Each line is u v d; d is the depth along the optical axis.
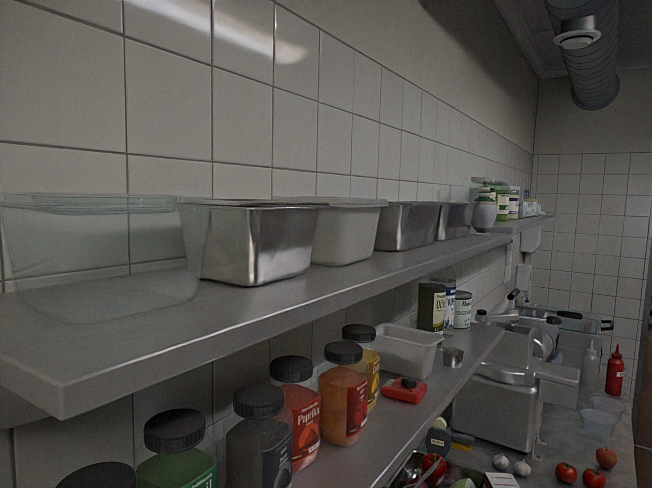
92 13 0.531
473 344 1.307
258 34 0.773
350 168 1.087
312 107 0.927
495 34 2.178
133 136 0.590
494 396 1.630
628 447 1.678
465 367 1.129
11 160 0.473
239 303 0.456
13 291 0.485
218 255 0.536
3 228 0.472
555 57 3.085
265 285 0.547
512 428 1.605
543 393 1.586
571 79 2.686
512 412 1.600
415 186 1.450
